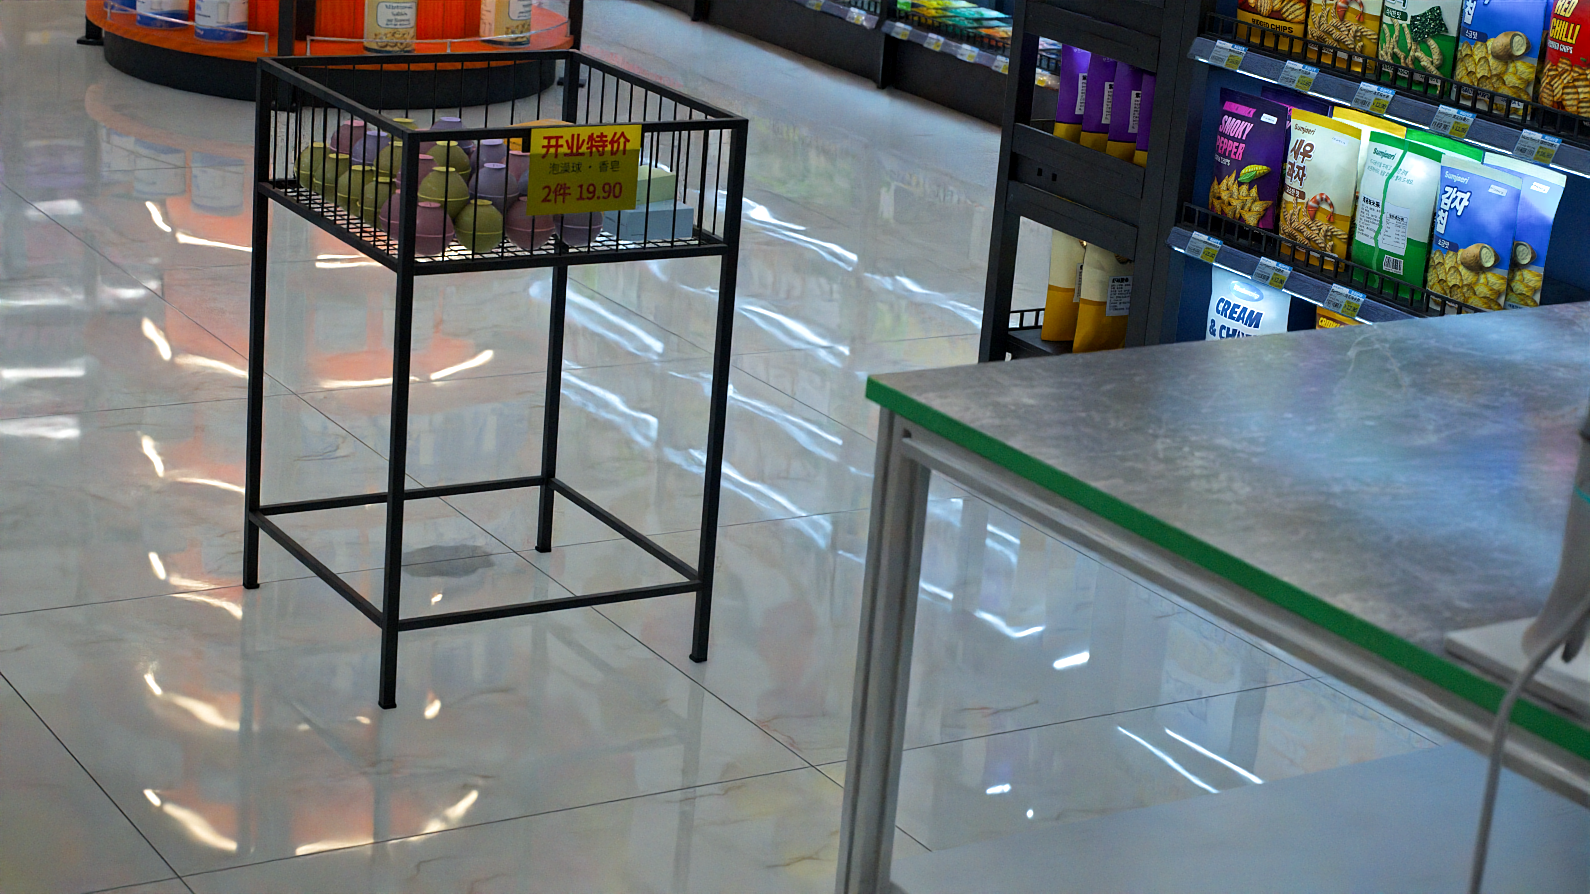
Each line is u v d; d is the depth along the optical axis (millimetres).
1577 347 2947
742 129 3675
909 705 3803
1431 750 3190
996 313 5027
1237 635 4146
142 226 5848
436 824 3352
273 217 6005
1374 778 3104
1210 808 2996
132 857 3211
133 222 5873
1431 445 2577
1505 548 2322
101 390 4803
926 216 6495
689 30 8540
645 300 5620
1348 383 2749
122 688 3649
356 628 3902
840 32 8104
